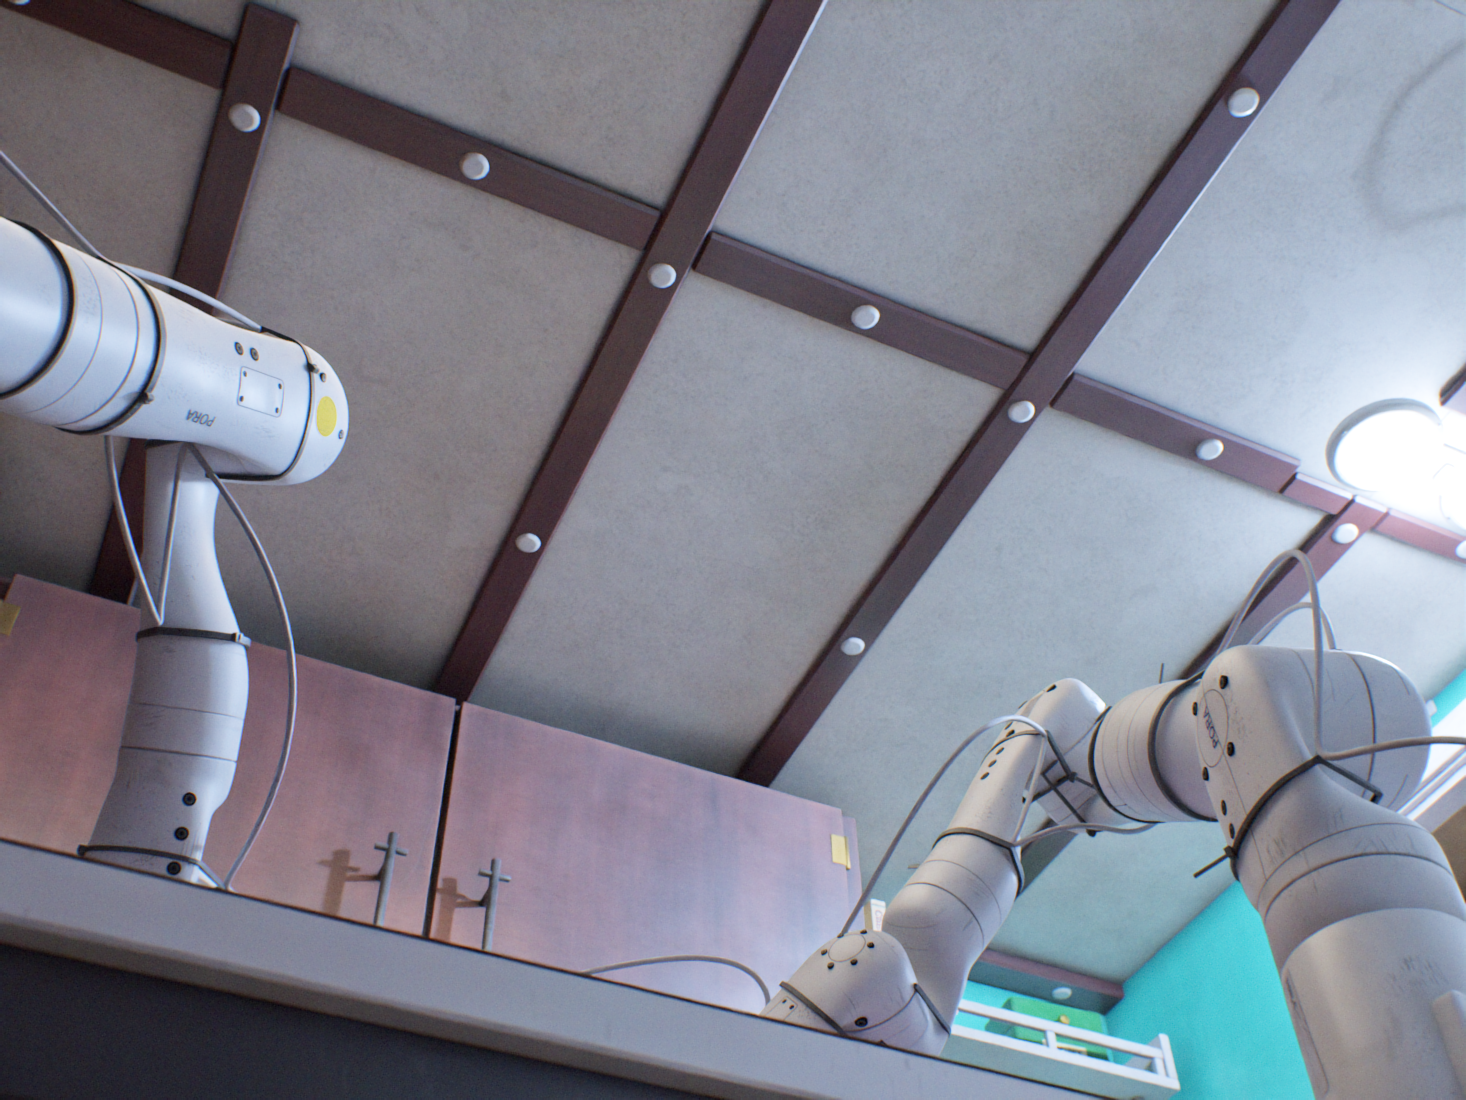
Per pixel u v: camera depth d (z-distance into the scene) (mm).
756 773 2191
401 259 1661
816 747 2175
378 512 1888
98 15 1473
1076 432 1823
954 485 1857
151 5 1479
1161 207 1619
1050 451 1841
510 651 2045
